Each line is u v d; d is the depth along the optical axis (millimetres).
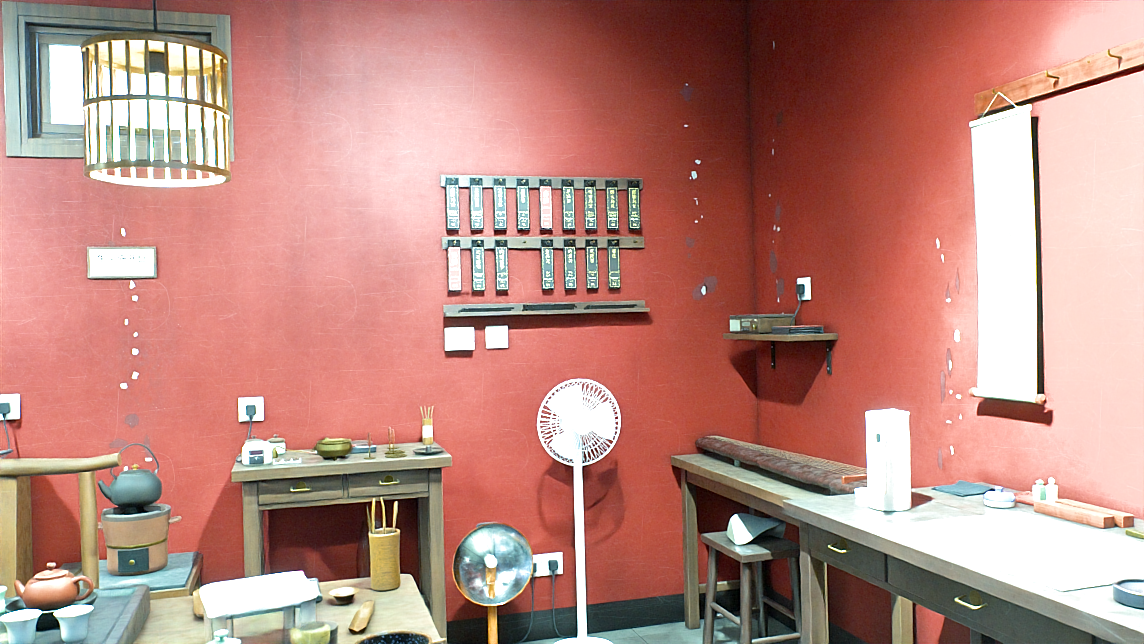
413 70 3581
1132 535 2018
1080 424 2345
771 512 3113
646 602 3846
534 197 3716
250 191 3409
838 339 3383
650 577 3851
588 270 3754
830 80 3388
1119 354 2229
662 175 3873
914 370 2971
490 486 3660
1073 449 2369
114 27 3288
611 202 3782
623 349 3821
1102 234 2266
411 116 3578
